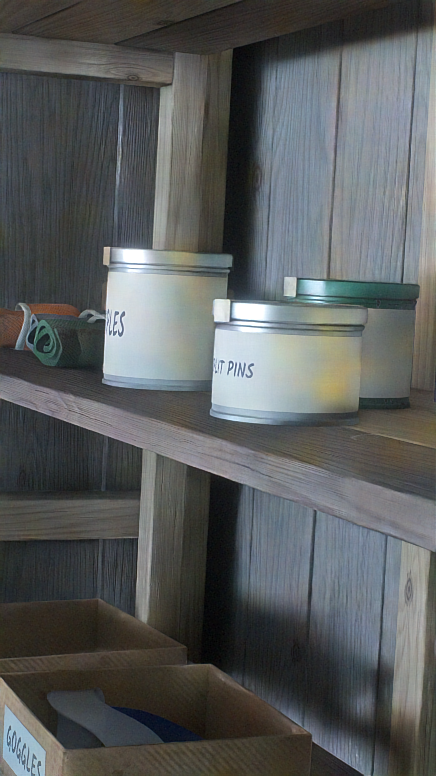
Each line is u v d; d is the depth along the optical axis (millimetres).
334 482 706
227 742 1186
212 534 1871
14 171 1759
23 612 1625
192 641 1821
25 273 1775
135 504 1778
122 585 1856
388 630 1485
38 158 1769
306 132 1659
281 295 1708
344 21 1589
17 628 1624
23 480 1796
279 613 1699
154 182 1827
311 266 1643
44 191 1775
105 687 1377
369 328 1052
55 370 1278
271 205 1735
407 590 1313
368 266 1534
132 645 1580
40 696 1356
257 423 919
